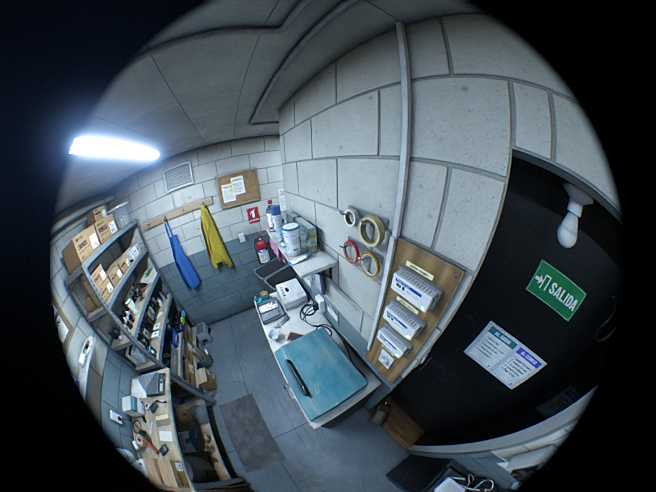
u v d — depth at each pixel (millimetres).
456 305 330
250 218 1882
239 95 455
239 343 1891
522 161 161
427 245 362
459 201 261
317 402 563
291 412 1235
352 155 461
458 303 326
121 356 447
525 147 109
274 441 935
